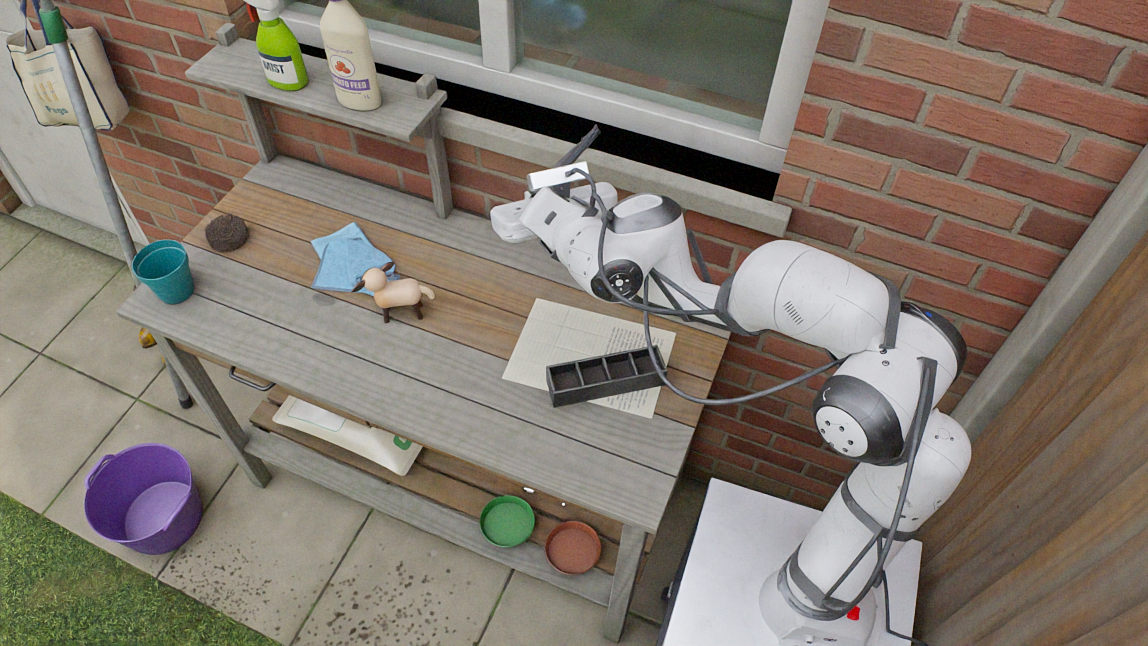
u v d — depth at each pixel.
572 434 1.442
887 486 0.930
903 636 1.355
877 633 1.357
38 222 2.902
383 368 1.521
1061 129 1.109
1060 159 1.144
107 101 1.880
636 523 1.342
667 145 1.525
